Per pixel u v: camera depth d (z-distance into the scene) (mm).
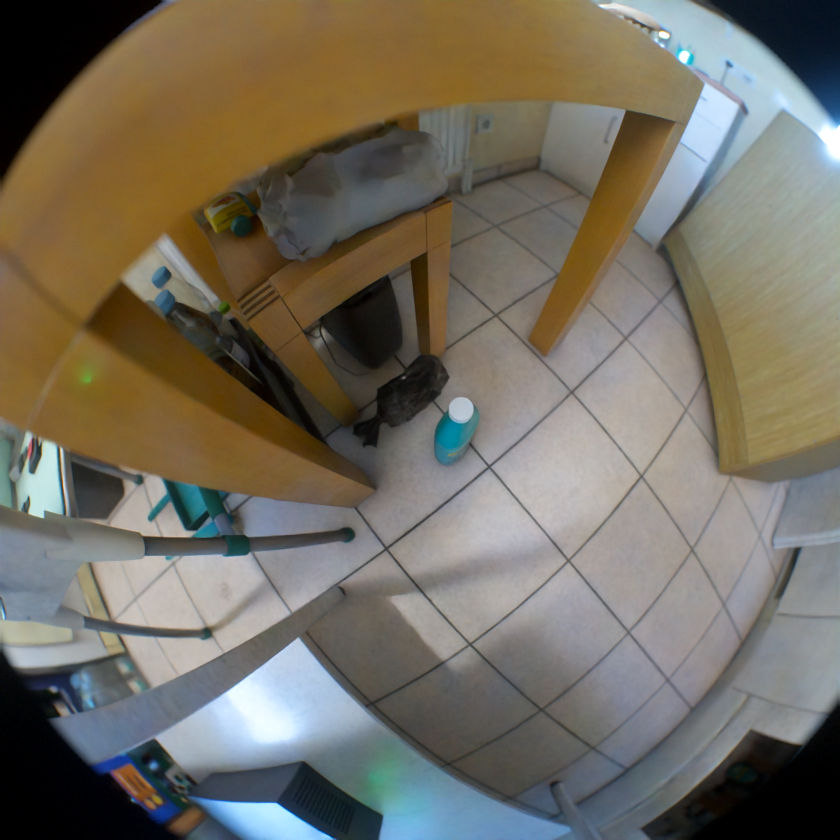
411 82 71
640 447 712
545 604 595
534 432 727
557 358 792
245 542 368
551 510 667
